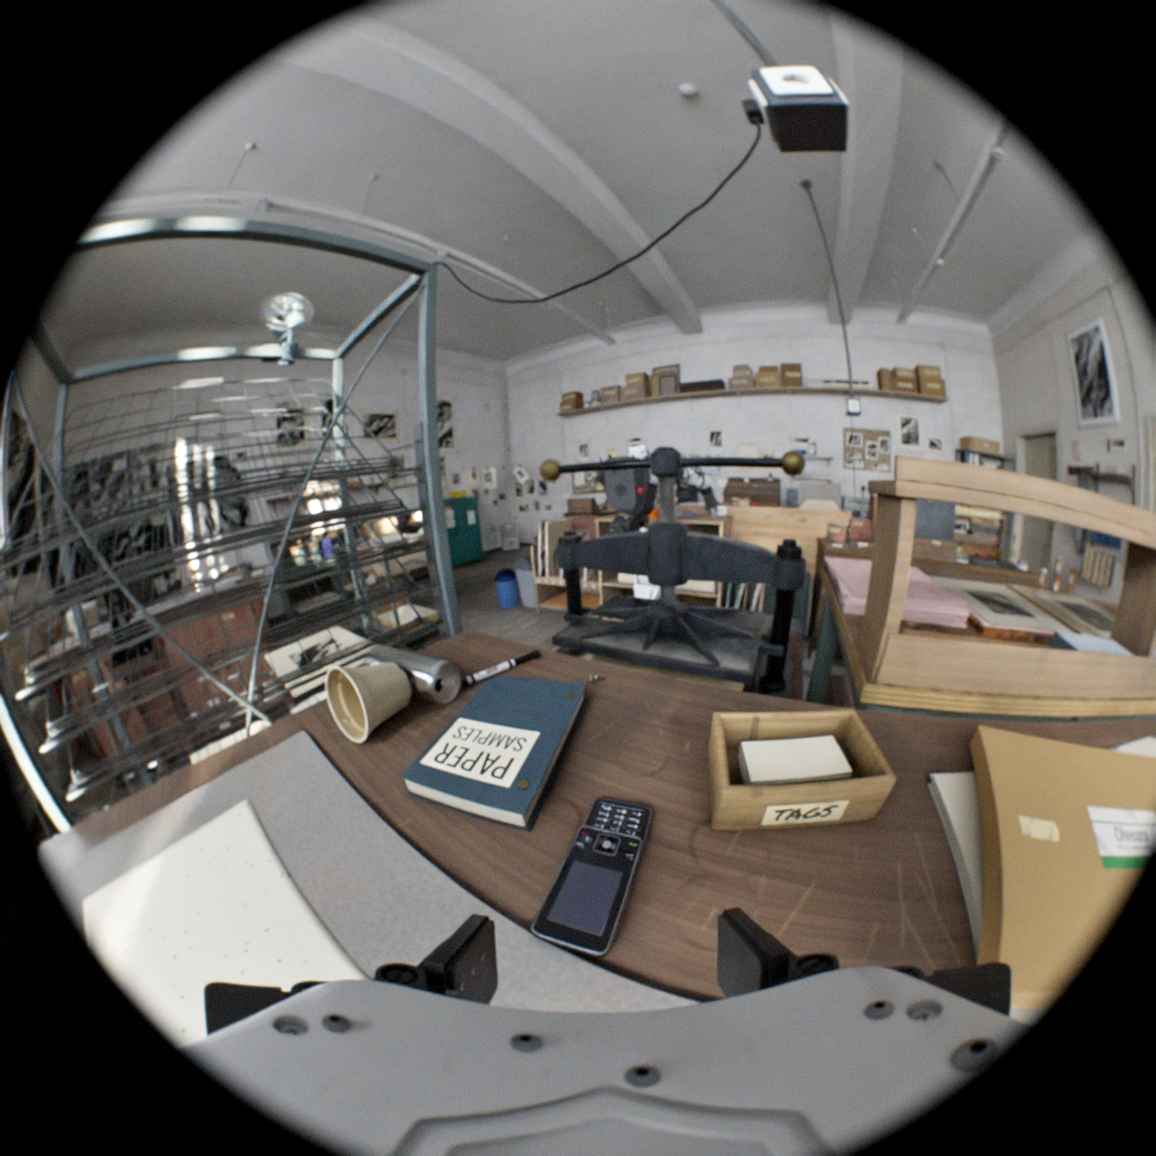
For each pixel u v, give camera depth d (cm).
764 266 280.3
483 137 95.8
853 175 91.2
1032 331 117.6
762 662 79.4
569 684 41.8
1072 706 17.2
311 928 11.5
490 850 22.0
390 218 169.1
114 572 17.3
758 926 6.3
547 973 12.4
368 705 32.2
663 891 18.3
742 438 469.5
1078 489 14.3
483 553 670.1
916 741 25.7
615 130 112.6
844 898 14.1
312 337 309.9
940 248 103.2
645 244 248.6
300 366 312.4
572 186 156.7
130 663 72.5
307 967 8.6
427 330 55.4
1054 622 33.6
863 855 16.7
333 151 71.5
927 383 280.7
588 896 17.2
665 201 194.4
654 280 305.5
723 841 21.6
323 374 345.4
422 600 395.5
